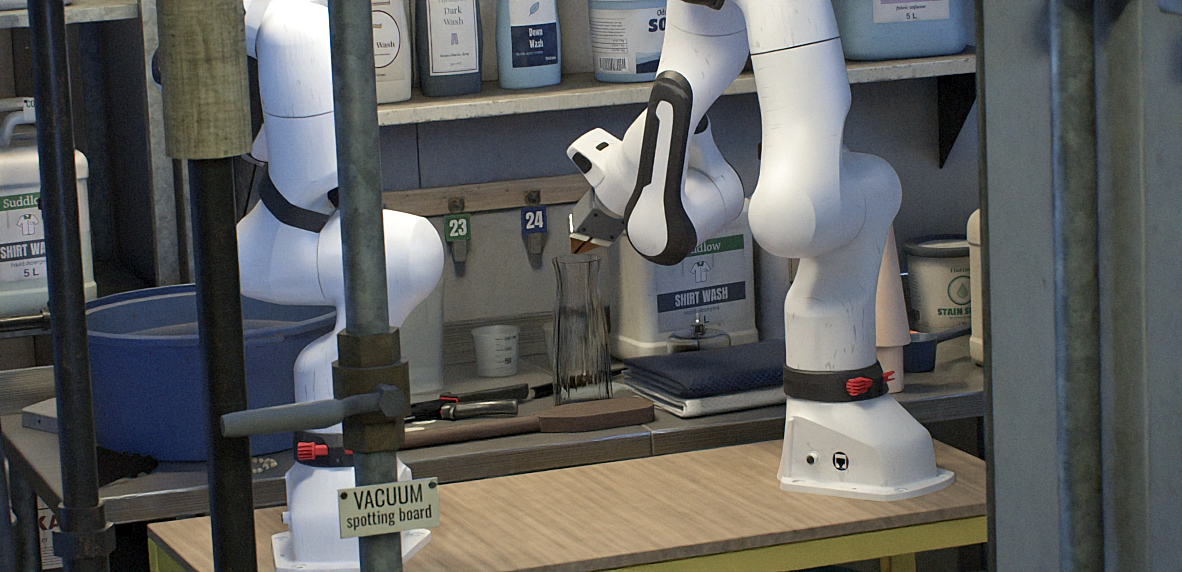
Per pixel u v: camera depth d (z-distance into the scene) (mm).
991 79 1557
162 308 4701
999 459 1588
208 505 4301
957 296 4987
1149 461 1453
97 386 4451
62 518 2036
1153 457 1445
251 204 4902
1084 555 1473
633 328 4869
